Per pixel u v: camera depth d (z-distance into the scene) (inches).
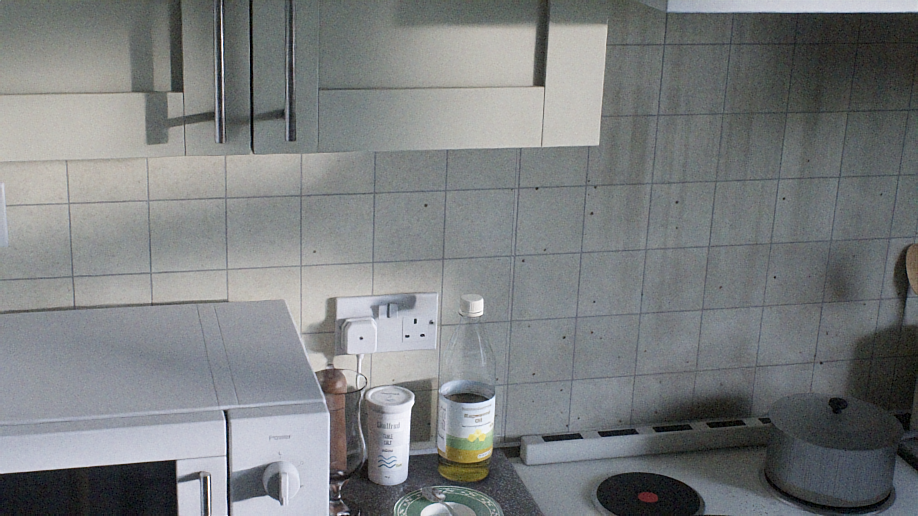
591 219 76.83
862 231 81.65
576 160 75.42
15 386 60.35
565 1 59.37
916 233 82.46
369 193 72.98
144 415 58.44
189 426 57.80
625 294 78.95
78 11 54.67
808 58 76.99
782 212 79.83
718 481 78.16
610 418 81.44
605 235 77.38
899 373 85.78
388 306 75.00
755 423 82.44
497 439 79.93
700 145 77.05
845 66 77.75
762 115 77.43
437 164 73.42
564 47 60.05
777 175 78.94
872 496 75.19
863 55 77.82
